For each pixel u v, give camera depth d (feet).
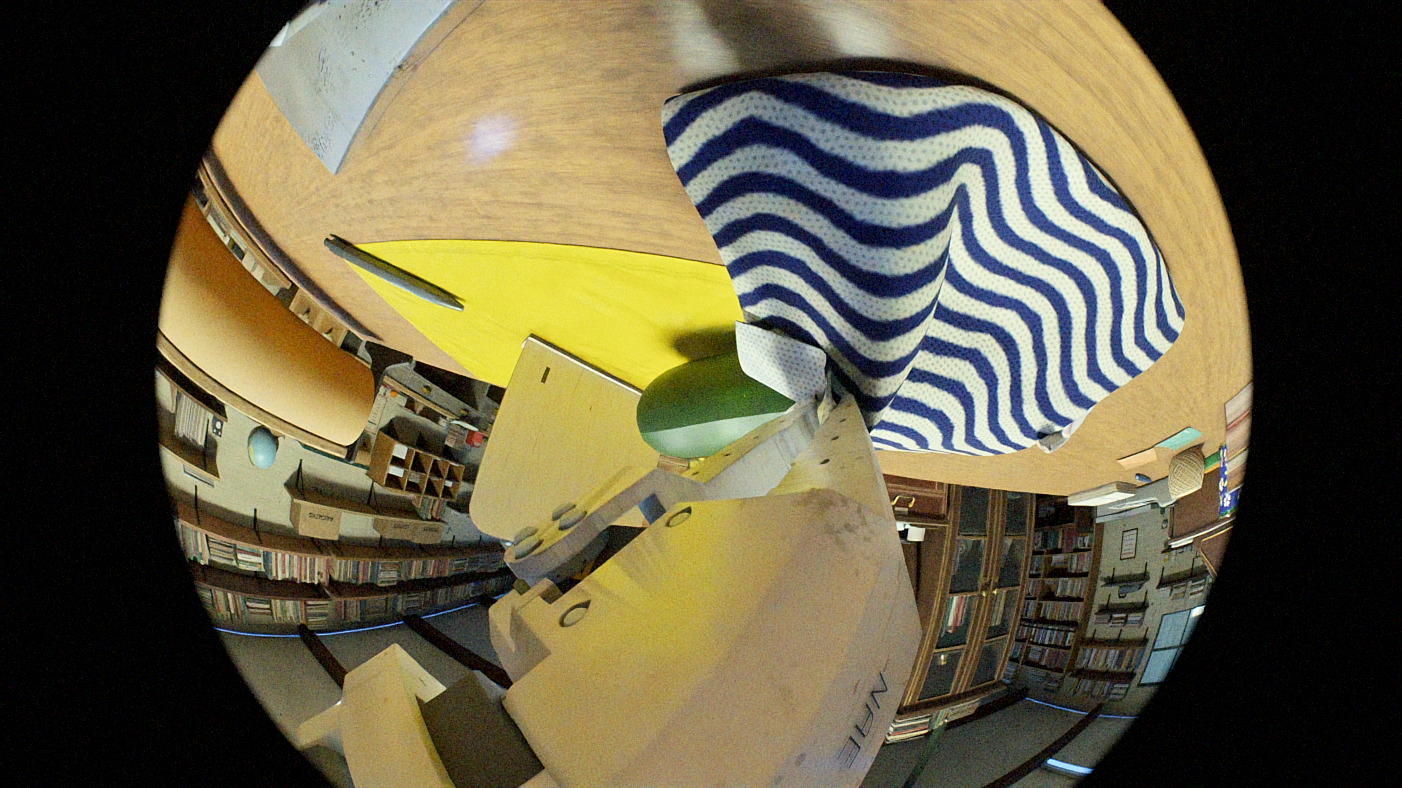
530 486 0.651
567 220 0.362
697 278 0.418
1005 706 4.901
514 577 13.373
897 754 4.615
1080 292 0.178
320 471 4.200
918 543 4.995
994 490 4.522
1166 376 0.189
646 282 0.448
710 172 0.225
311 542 3.465
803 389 0.343
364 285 0.637
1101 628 3.276
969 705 3.029
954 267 0.268
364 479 5.716
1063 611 5.385
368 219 0.370
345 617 3.609
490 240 0.411
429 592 7.396
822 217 0.215
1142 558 2.844
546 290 0.515
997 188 0.172
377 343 1.282
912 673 3.469
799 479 0.181
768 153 0.192
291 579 2.478
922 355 0.317
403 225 0.389
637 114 0.226
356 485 5.407
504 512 0.601
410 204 0.342
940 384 0.309
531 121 0.233
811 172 0.190
